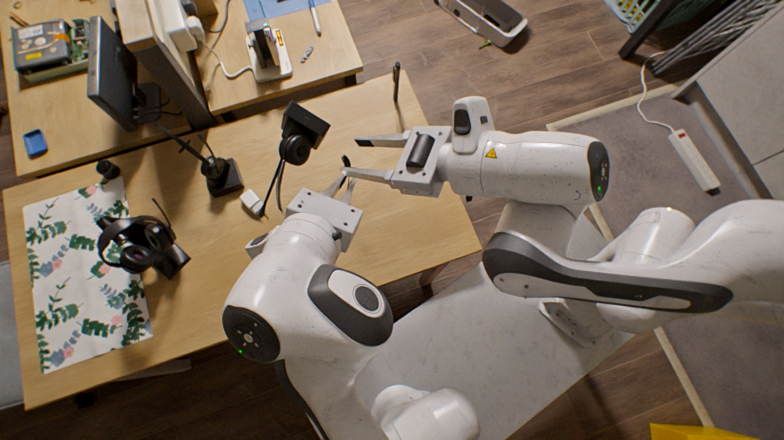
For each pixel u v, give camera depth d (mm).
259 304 383
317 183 1076
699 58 2063
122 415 1598
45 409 1604
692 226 730
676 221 726
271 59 1119
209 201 1062
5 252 1780
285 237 470
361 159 1096
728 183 1873
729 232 419
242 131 1119
